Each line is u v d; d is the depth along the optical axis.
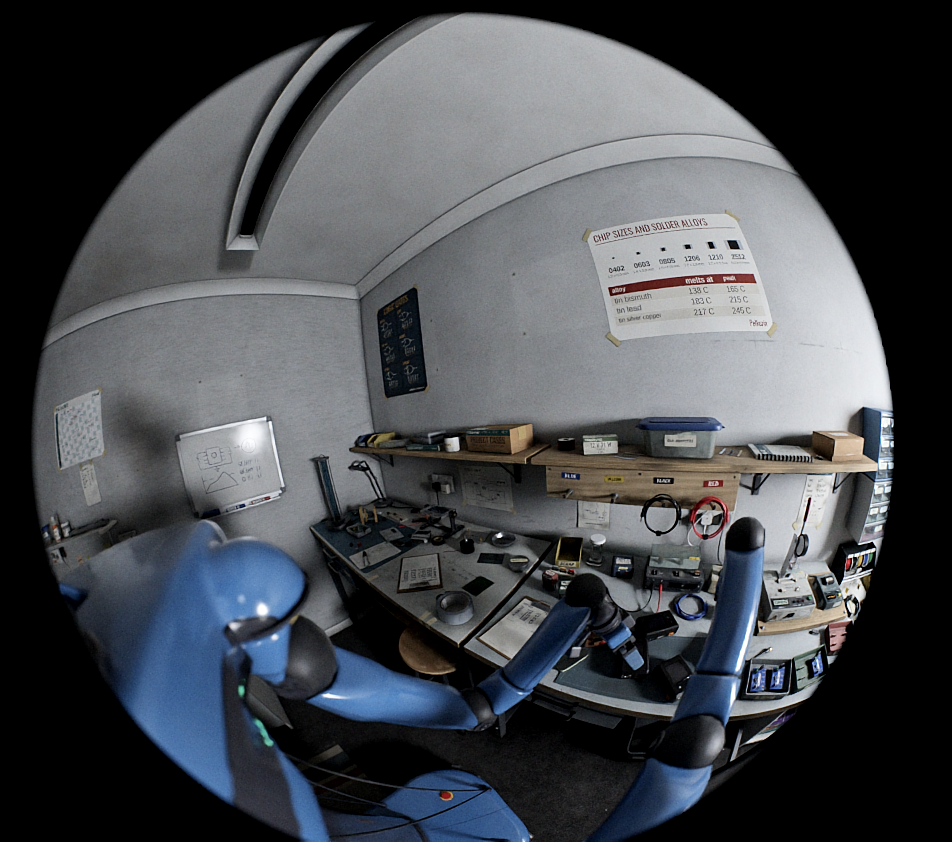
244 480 1.117
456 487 1.345
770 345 0.357
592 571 0.763
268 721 0.501
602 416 0.806
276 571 0.180
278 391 1.277
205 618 0.097
